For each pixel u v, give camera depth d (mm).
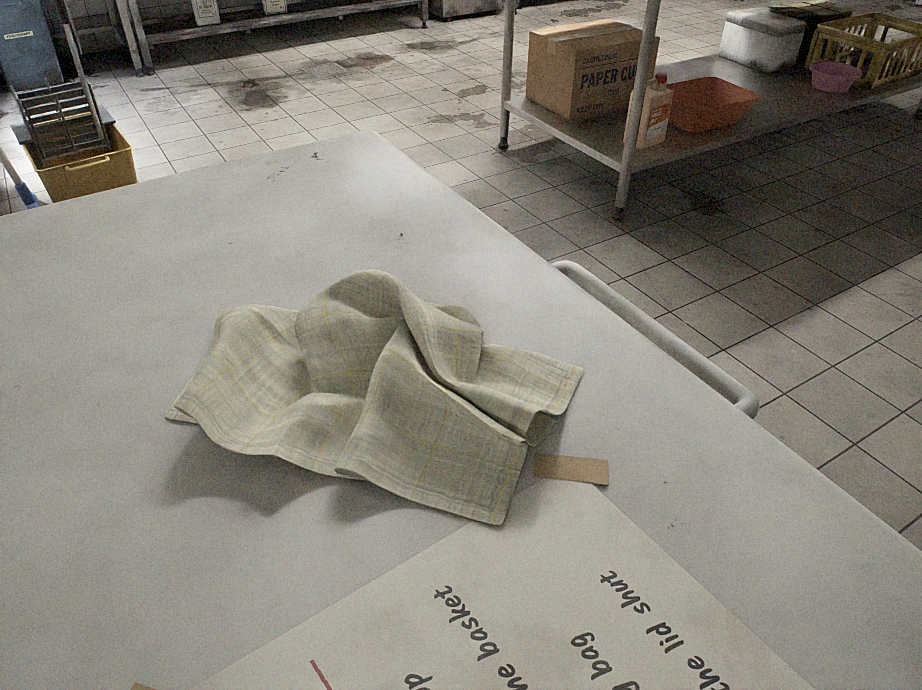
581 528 376
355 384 458
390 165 738
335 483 402
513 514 383
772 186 2568
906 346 1828
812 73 2841
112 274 574
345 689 308
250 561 361
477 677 312
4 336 508
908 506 1415
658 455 419
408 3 4112
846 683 310
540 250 2202
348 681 310
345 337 467
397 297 477
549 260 2156
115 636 327
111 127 2340
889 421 1608
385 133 2946
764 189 2548
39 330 514
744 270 2116
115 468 409
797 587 348
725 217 2378
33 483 400
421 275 572
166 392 461
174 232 628
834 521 380
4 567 356
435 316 457
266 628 332
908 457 1520
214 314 530
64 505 388
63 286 560
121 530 375
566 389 462
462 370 454
